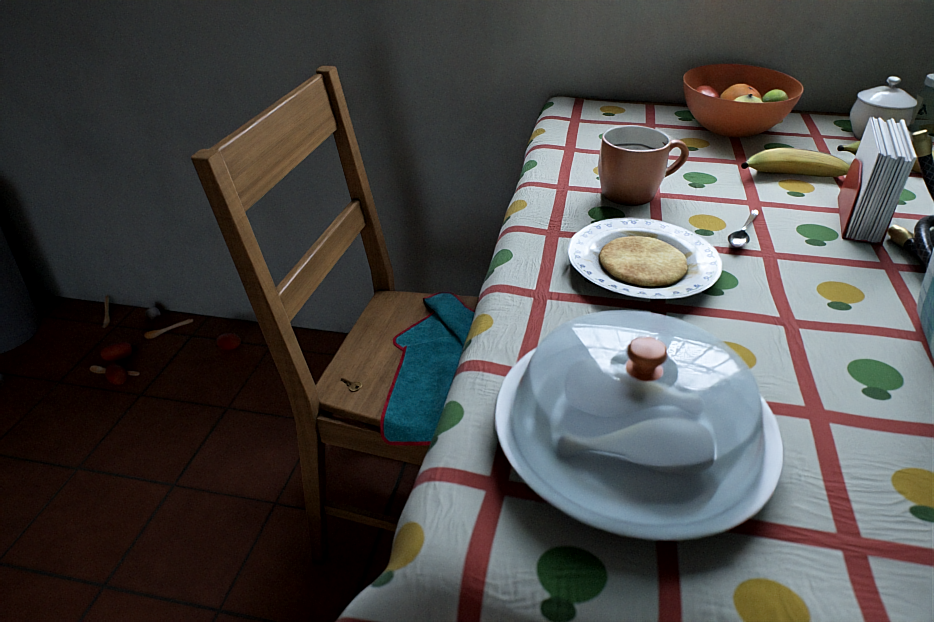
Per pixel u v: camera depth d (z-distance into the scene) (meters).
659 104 1.306
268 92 1.524
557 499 0.526
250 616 1.248
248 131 0.898
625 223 0.890
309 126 1.045
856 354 0.696
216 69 1.516
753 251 0.862
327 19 1.395
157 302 2.018
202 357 1.850
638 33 1.287
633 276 0.792
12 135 1.750
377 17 1.371
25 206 1.893
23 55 1.598
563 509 0.518
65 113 1.674
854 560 0.504
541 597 0.479
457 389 0.661
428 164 1.549
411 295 1.307
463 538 0.513
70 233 1.920
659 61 1.309
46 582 1.307
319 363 1.824
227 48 1.480
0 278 1.789
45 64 1.601
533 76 1.378
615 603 0.474
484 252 1.664
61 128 1.704
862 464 0.579
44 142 1.742
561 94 1.388
